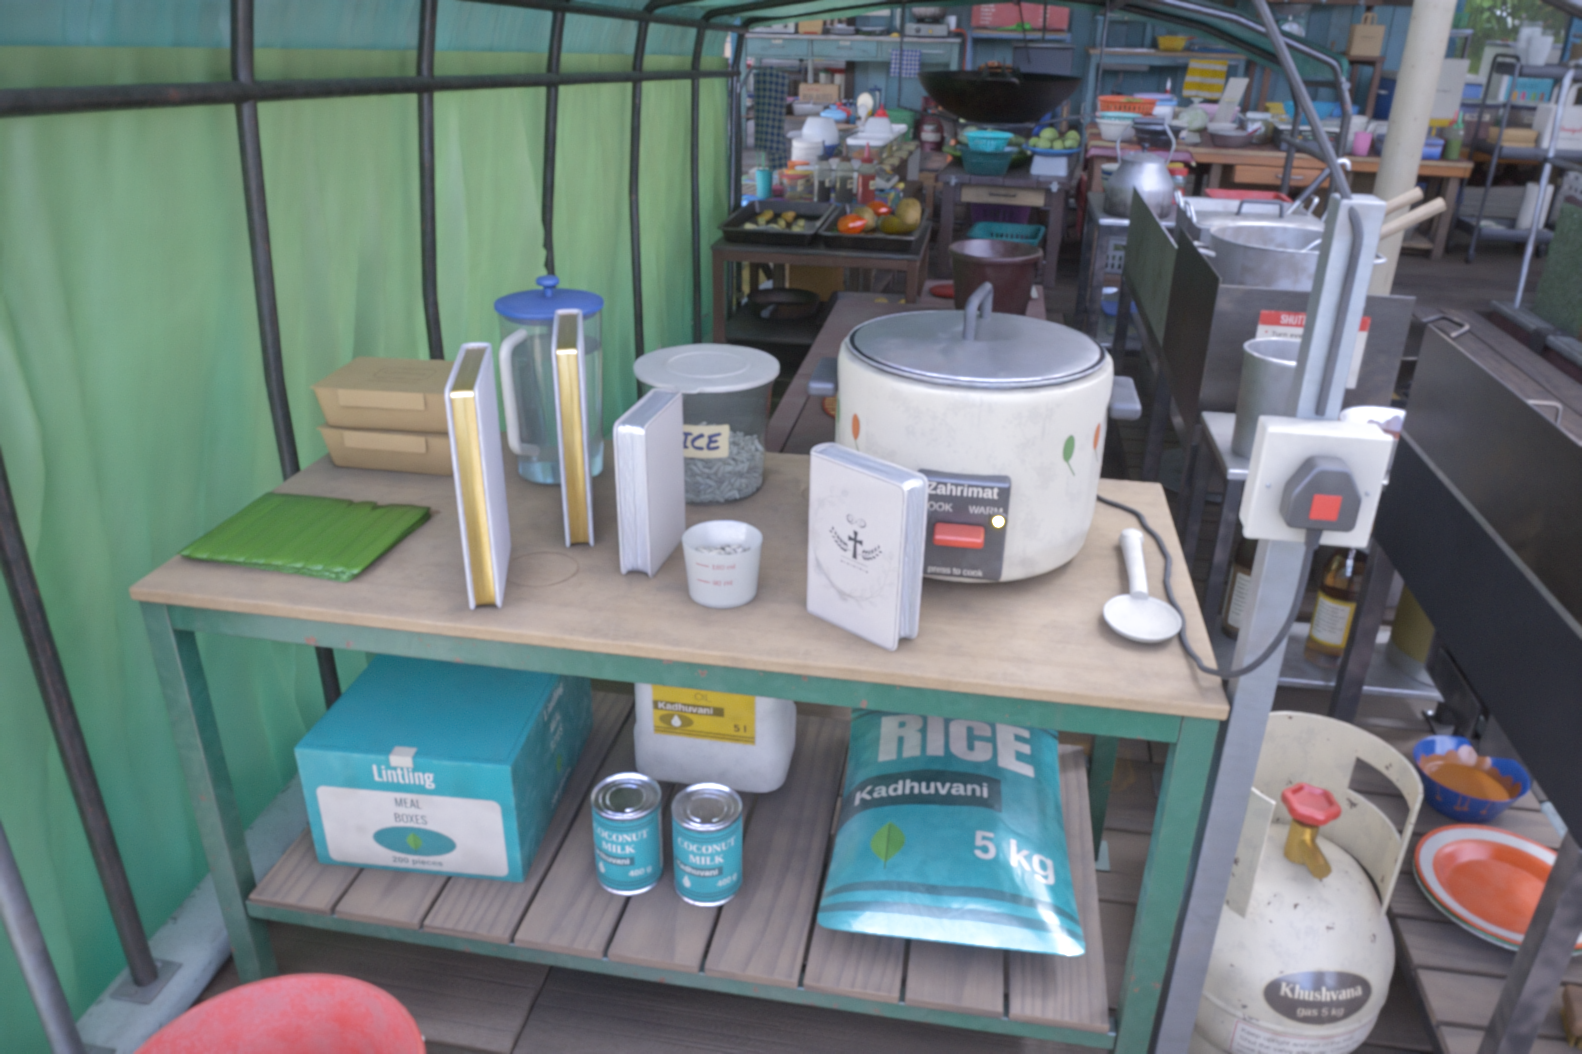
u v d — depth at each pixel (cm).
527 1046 125.3
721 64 353.9
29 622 104.7
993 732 136.2
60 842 126.1
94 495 117.3
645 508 106.3
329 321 158.2
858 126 479.8
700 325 342.6
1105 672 95.7
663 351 128.7
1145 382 302.7
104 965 135.8
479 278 205.9
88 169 110.8
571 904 122.0
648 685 134.0
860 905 113.9
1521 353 385.3
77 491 115.5
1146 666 96.6
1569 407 334.9
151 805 136.9
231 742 157.6
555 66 212.2
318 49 144.7
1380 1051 126.2
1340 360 79.4
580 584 108.2
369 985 103.6
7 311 100.9
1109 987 134.3
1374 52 754.6
